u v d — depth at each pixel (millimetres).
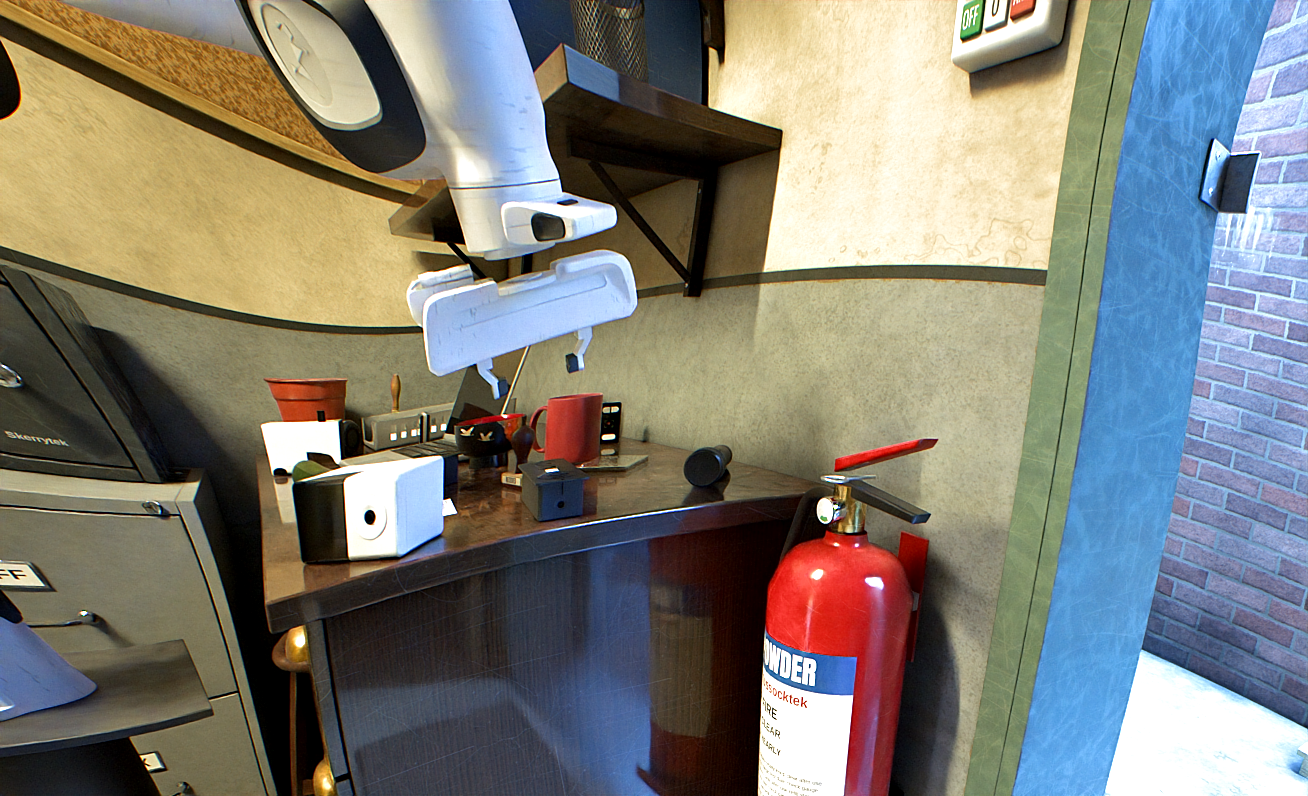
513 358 1033
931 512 816
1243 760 2118
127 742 756
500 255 488
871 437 842
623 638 799
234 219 1184
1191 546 2499
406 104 412
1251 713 2419
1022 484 719
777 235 837
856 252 760
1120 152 507
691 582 826
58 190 1087
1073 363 632
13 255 1086
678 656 859
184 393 1228
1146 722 2241
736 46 773
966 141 604
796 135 751
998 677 815
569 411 927
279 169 1194
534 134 441
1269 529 2269
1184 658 2657
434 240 1247
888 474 842
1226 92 554
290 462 1040
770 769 859
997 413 714
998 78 556
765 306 895
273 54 410
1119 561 792
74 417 985
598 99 629
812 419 900
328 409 1282
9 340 936
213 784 1160
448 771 715
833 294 807
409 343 1457
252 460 1340
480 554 618
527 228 466
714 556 830
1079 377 633
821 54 684
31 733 627
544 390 1471
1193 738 2194
